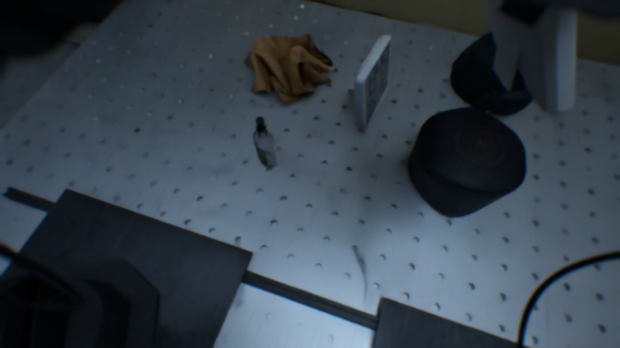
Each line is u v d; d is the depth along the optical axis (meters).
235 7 0.916
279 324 0.537
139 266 0.556
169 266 0.556
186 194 0.647
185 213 0.628
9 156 0.690
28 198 0.626
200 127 0.723
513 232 0.609
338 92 0.770
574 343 0.523
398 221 0.620
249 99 0.760
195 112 0.743
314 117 0.739
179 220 0.622
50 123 0.730
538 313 0.544
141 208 0.646
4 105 1.658
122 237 0.579
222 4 0.923
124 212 0.602
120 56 0.827
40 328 0.394
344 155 0.689
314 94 0.767
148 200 0.641
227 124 0.727
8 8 0.081
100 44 0.848
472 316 0.542
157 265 0.556
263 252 0.593
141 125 0.726
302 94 0.765
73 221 0.594
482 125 0.586
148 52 0.834
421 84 0.781
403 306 0.525
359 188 0.652
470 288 0.574
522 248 0.595
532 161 0.680
